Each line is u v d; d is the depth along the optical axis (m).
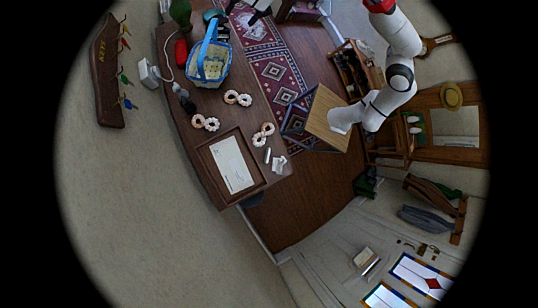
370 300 0.543
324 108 0.871
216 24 0.306
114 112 0.136
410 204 1.136
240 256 0.533
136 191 0.168
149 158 0.252
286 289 0.937
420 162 1.185
